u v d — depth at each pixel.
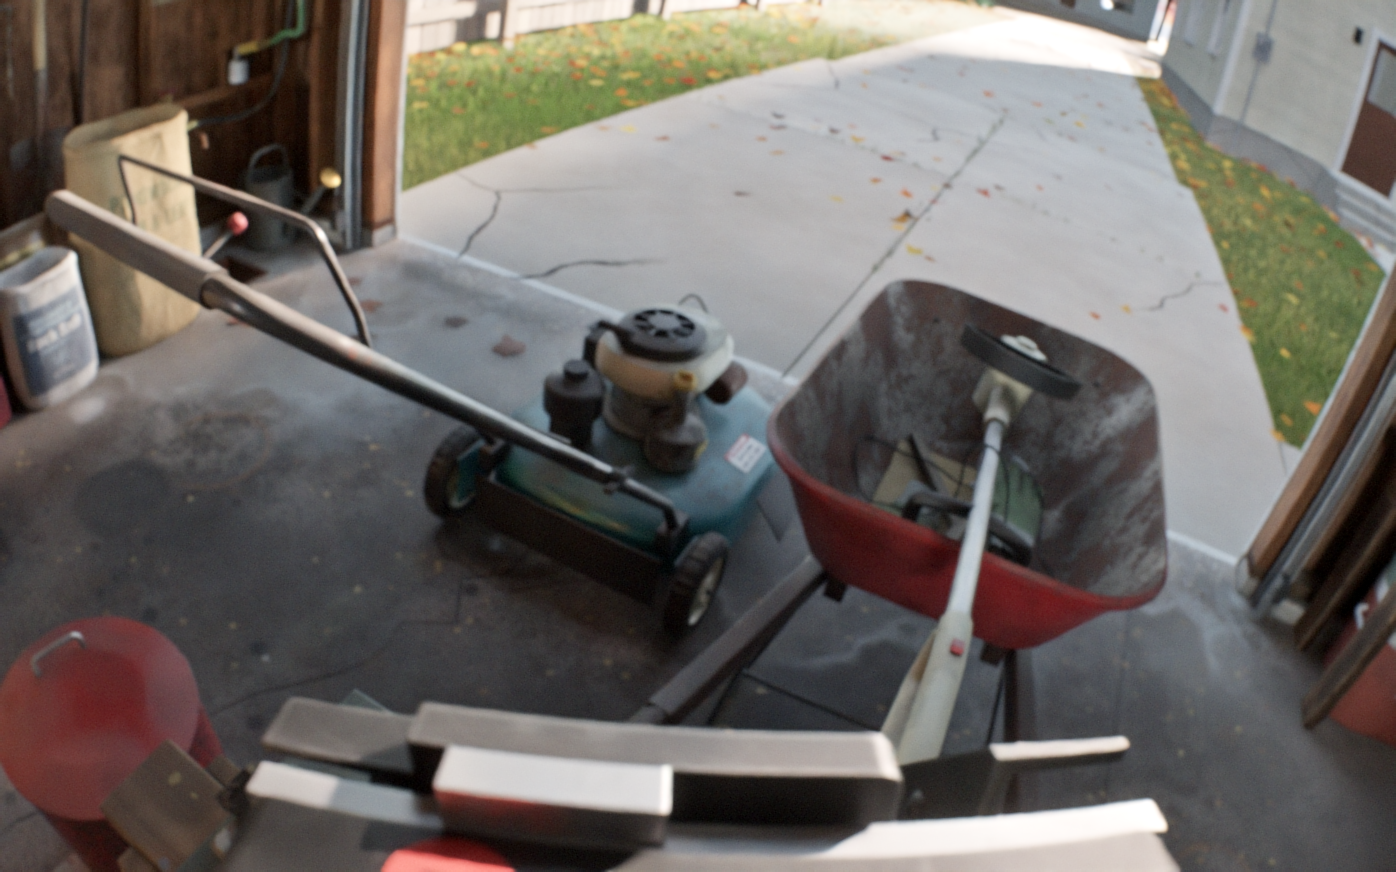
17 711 0.685
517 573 1.595
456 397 0.677
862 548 1.058
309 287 2.338
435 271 2.531
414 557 1.572
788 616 1.177
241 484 1.625
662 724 0.917
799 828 0.080
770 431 1.067
